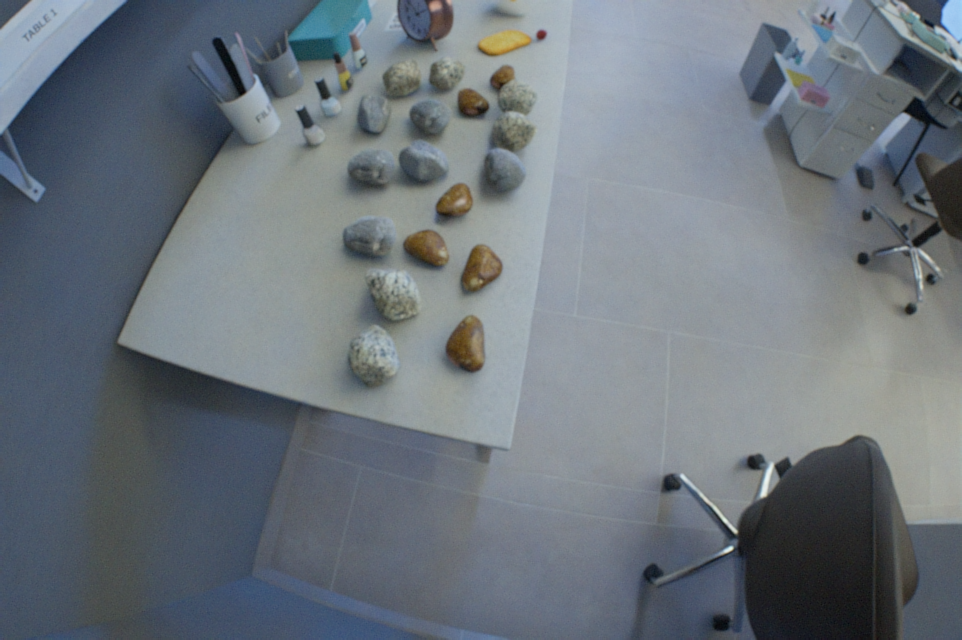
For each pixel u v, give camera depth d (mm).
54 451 390
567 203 1450
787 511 489
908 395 1045
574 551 990
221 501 794
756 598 477
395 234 485
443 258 477
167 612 568
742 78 1732
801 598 367
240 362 461
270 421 979
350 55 714
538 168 554
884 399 1055
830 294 1234
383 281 431
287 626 712
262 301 494
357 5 712
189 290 510
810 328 1189
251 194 574
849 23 1031
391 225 481
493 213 525
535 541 1008
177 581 637
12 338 325
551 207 1446
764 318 1218
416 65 612
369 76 675
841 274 1264
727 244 1343
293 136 622
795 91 1228
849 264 1279
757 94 1631
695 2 2128
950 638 392
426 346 456
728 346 1190
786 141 1556
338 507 1072
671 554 960
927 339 1118
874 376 1093
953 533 524
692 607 891
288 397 441
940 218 873
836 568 327
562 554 989
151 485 585
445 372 442
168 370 619
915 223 1219
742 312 1233
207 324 486
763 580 470
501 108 568
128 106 436
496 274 468
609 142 1570
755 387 1128
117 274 488
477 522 1039
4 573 274
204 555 730
